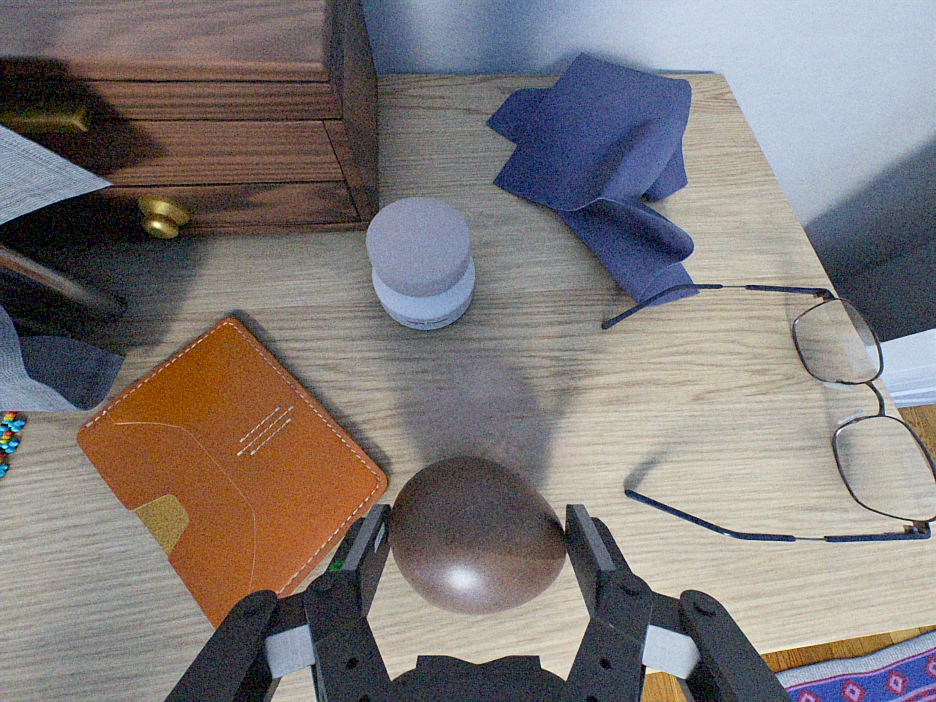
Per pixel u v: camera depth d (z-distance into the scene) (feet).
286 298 0.683
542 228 0.786
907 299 2.650
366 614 0.375
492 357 0.669
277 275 0.699
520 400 0.641
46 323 0.585
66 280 0.551
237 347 0.625
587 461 0.612
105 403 0.593
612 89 0.804
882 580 0.578
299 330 0.661
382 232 0.545
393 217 0.556
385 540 0.451
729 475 0.621
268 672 0.304
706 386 0.678
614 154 0.736
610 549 0.399
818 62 1.103
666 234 0.735
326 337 0.660
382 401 0.625
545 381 0.659
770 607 0.553
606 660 0.251
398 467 0.588
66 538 0.523
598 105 0.785
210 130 0.494
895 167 1.613
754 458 0.634
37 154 0.375
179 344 0.637
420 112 0.889
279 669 0.307
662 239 0.741
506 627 0.520
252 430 0.581
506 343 0.681
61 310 0.644
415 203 0.569
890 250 2.430
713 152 0.909
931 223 2.136
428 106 0.898
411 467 0.589
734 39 1.011
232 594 0.501
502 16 0.898
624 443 0.628
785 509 0.607
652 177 0.733
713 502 0.603
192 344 0.622
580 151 0.777
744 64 1.083
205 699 0.240
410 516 0.414
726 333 0.722
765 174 0.894
